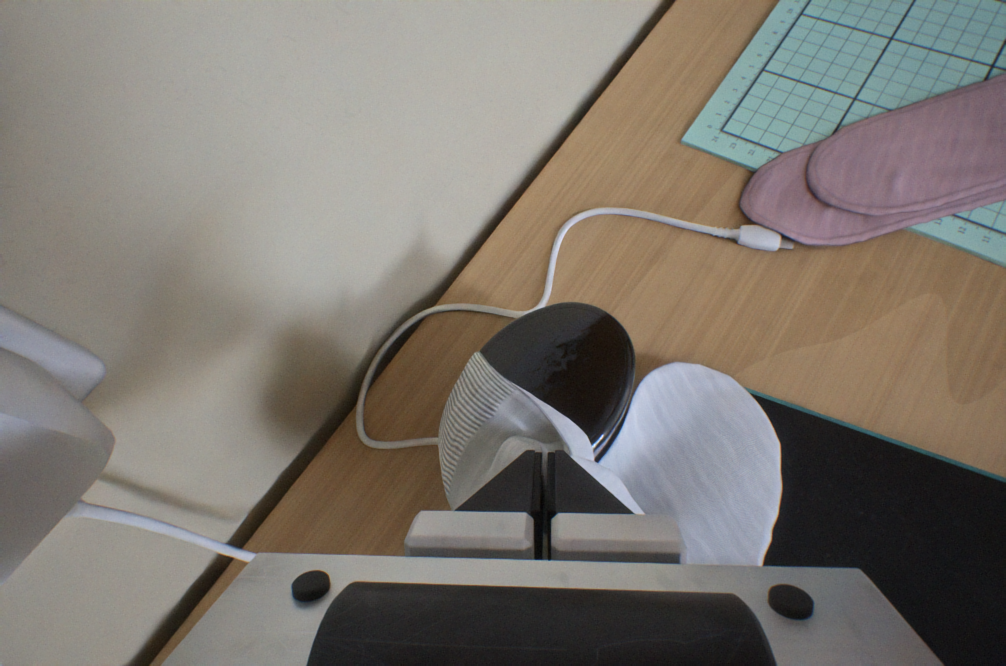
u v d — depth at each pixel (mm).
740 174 286
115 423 169
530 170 316
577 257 280
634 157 301
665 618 65
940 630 188
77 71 118
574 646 63
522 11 236
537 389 204
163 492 201
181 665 76
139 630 229
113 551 195
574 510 120
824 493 210
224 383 199
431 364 268
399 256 250
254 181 167
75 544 180
